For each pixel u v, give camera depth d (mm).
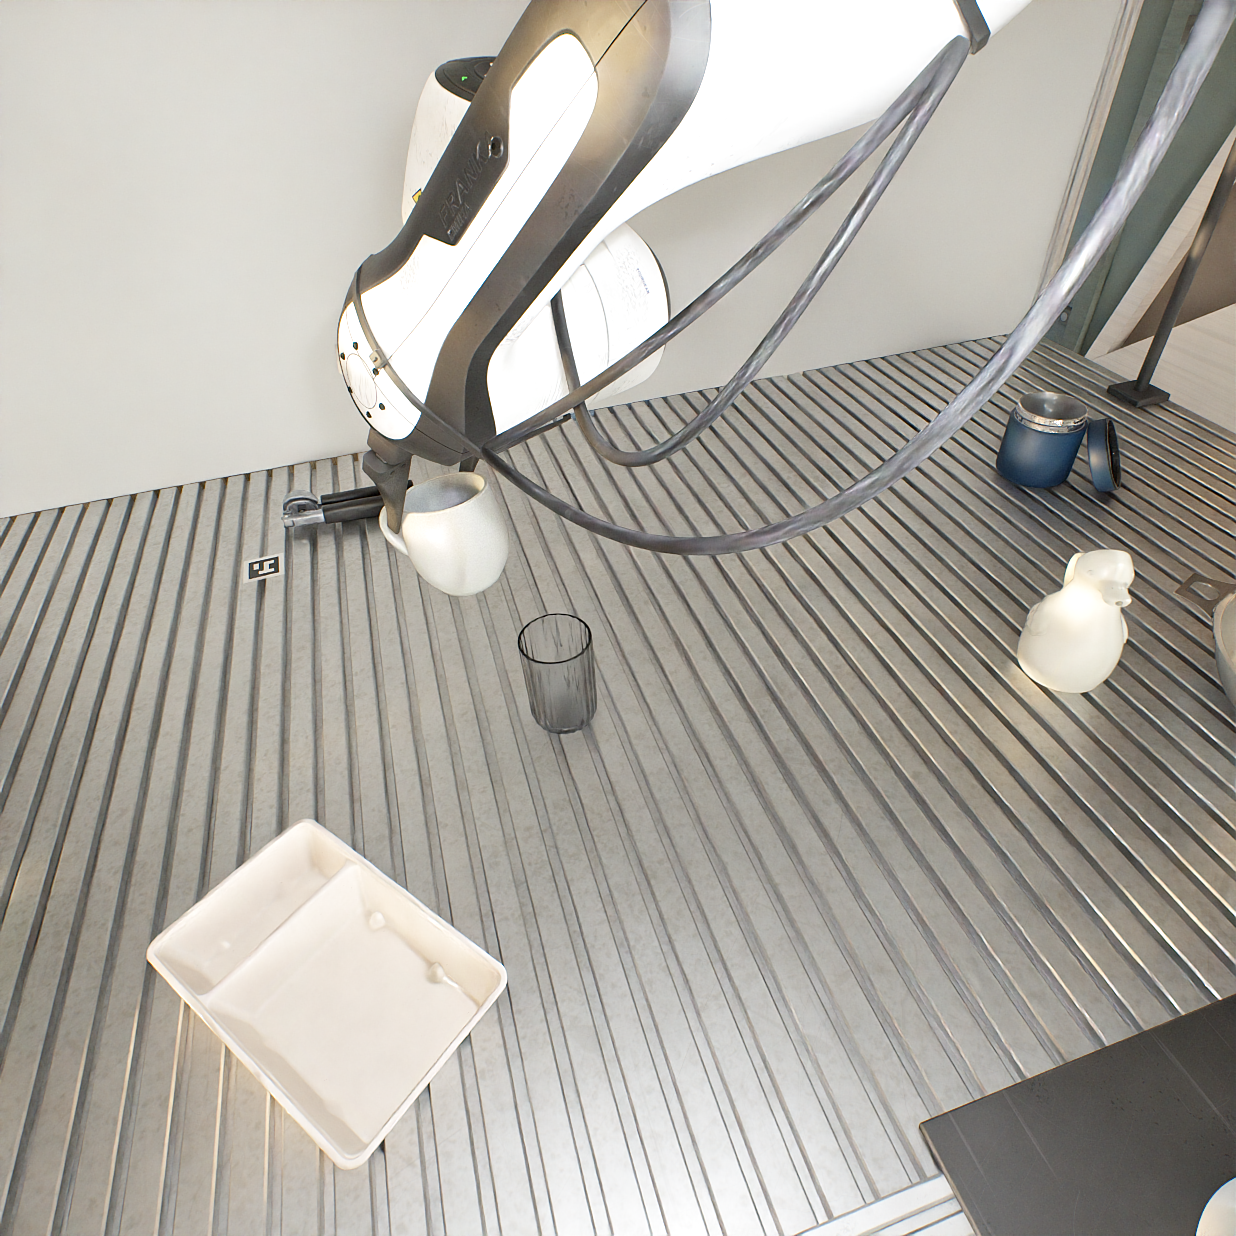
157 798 694
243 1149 485
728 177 1080
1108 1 1088
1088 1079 462
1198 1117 445
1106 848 616
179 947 561
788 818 650
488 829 654
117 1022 548
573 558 941
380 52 881
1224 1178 423
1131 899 584
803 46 223
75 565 974
